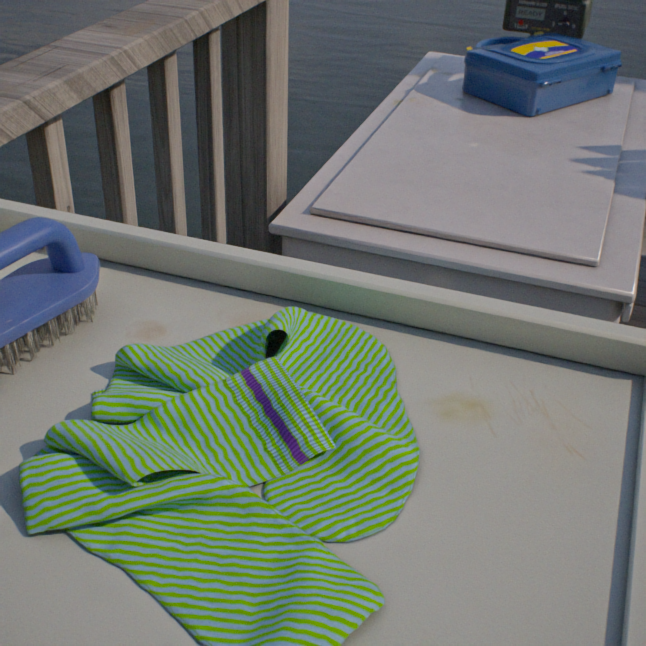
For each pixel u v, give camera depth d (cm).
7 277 64.3
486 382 61.4
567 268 140.7
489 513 50.8
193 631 43.2
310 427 53.6
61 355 62.5
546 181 165.6
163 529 48.6
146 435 55.0
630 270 140.8
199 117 135.9
